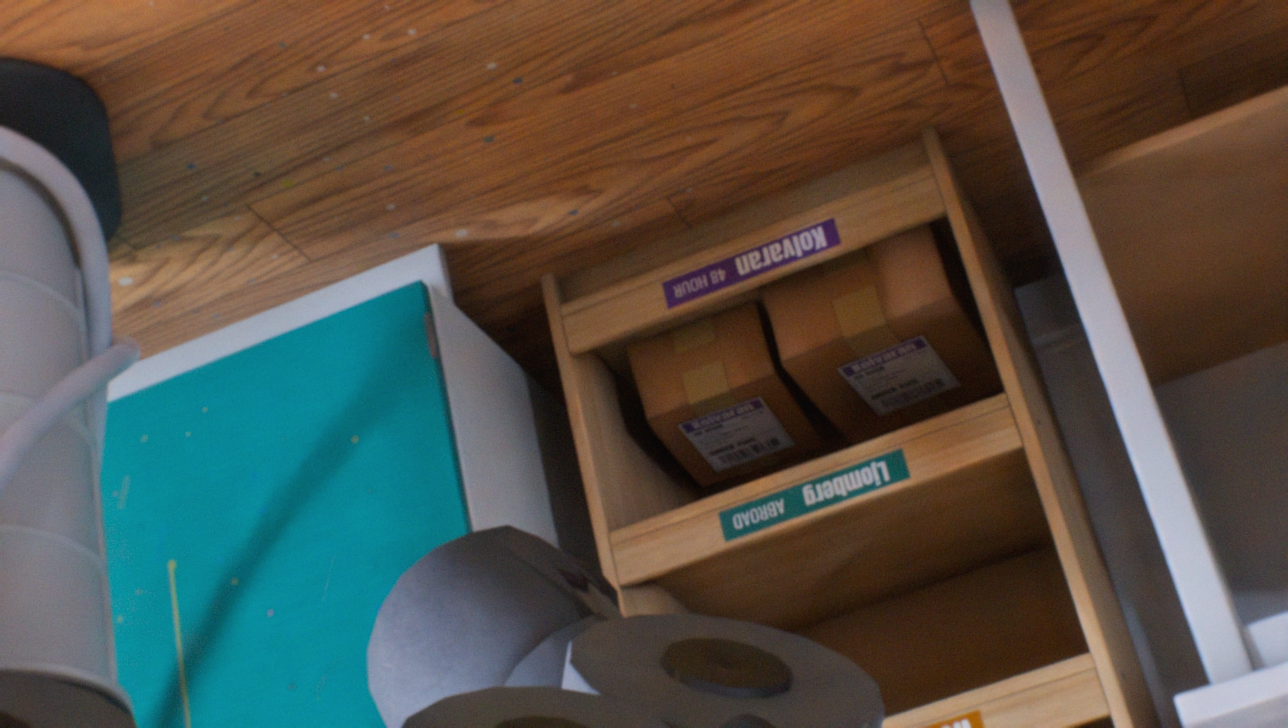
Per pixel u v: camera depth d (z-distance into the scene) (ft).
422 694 0.417
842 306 7.205
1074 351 8.223
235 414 6.953
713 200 7.310
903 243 7.212
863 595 7.899
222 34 5.979
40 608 5.314
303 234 6.962
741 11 6.393
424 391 6.716
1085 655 6.263
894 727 6.388
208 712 6.537
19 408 5.575
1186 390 7.995
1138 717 6.482
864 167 7.278
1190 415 7.950
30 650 5.231
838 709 0.369
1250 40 7.130
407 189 6.858
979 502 7.329
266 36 6.028
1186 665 7.589
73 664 5.326
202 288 7.121
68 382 5.641
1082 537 6.973
